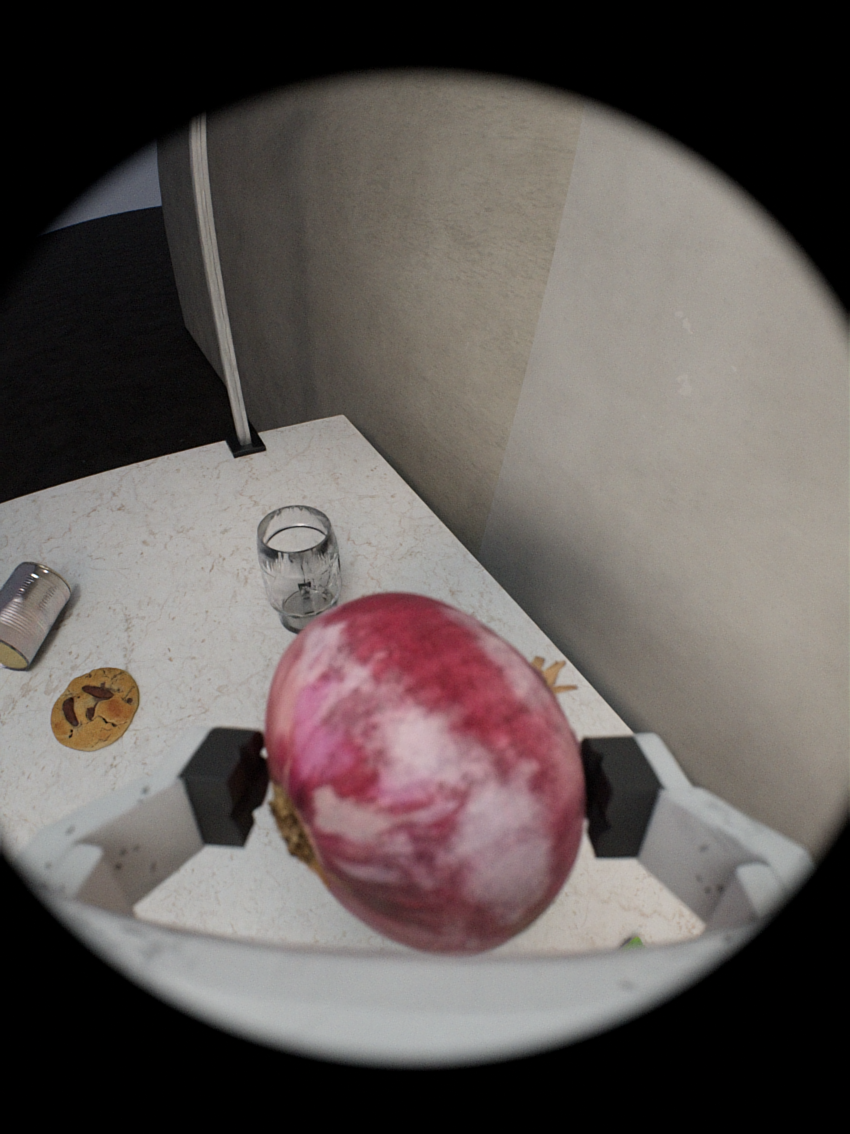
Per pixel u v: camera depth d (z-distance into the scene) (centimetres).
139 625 51.7
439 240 63.4
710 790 56.0
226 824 7.6
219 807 7.5
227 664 49.3
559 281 49.5
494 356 63.5
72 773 39.1
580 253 45.7
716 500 43.5
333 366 113.0
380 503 71.2
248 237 134.1
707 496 44.2
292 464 76.8
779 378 34.2
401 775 6.2
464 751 6.3
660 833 6.9
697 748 56.0
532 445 63.6
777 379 34.4
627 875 37.2
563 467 60.1
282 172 97.6
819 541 35.9
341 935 32.9
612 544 57.6
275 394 168.4
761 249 30.7
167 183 222.8
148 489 69.4
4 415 223.9
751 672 46.0
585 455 56.2
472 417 72.9
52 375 260.0
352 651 7.6
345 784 6.5
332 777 6.6
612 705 68.3
